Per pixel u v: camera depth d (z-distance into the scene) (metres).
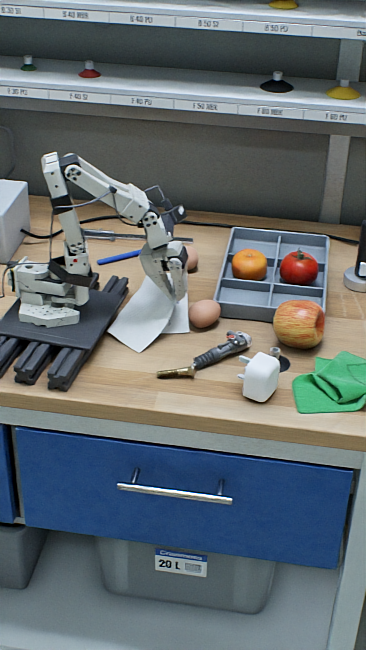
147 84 1.569
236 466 1.302
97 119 1.737
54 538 1.930
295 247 1.660
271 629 1.746
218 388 1.303
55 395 1.282
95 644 1.708
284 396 1.291
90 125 1.746
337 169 1.707
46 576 1.843
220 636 1.730
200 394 1.291
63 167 1.252
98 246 1.655
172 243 1.361
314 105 1.509
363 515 1.315
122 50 1.654
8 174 1.761
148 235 1.321
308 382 1.316
